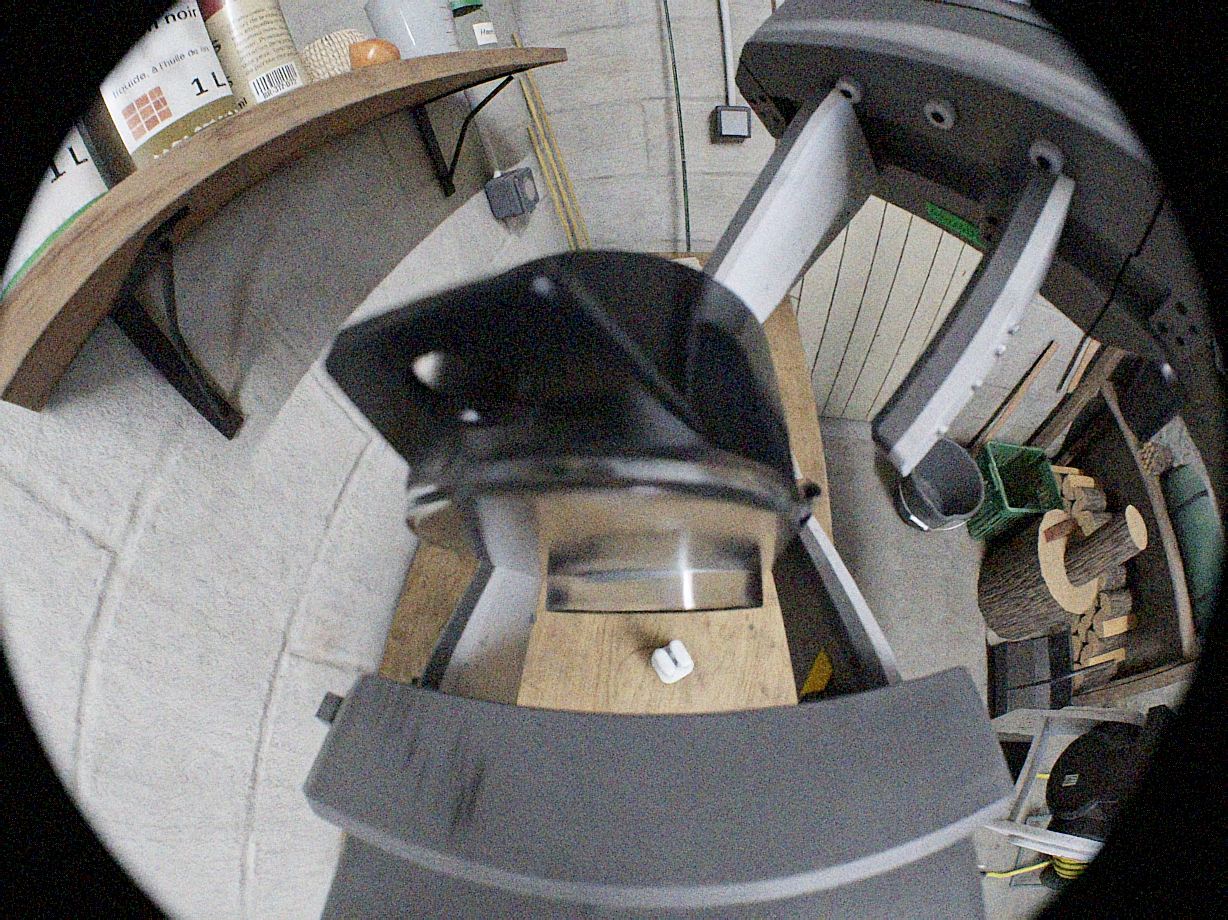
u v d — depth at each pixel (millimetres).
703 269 76
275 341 273
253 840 163
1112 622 478
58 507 78
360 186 320
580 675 387
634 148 747
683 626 399
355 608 394
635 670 381
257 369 259
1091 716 126
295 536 314
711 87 573
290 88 120
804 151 54
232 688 213
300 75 121
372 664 413
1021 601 725
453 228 510
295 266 274
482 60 200
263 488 277
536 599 105
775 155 59
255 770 207
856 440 1421
